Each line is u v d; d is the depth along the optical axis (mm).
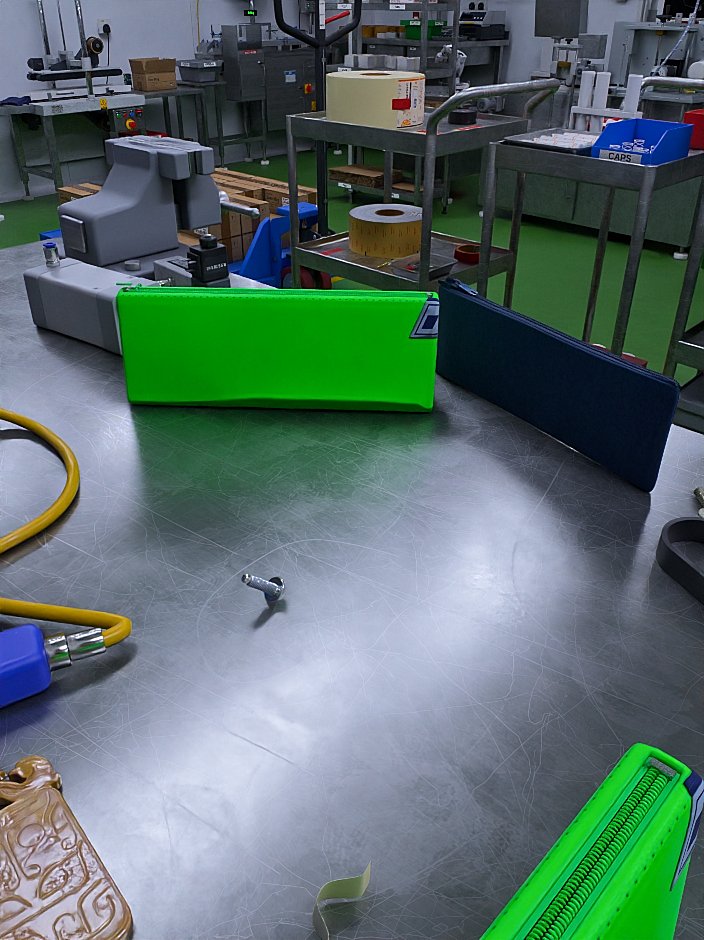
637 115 1689
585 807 205
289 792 304
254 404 581
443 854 282
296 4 6161
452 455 527
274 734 328
